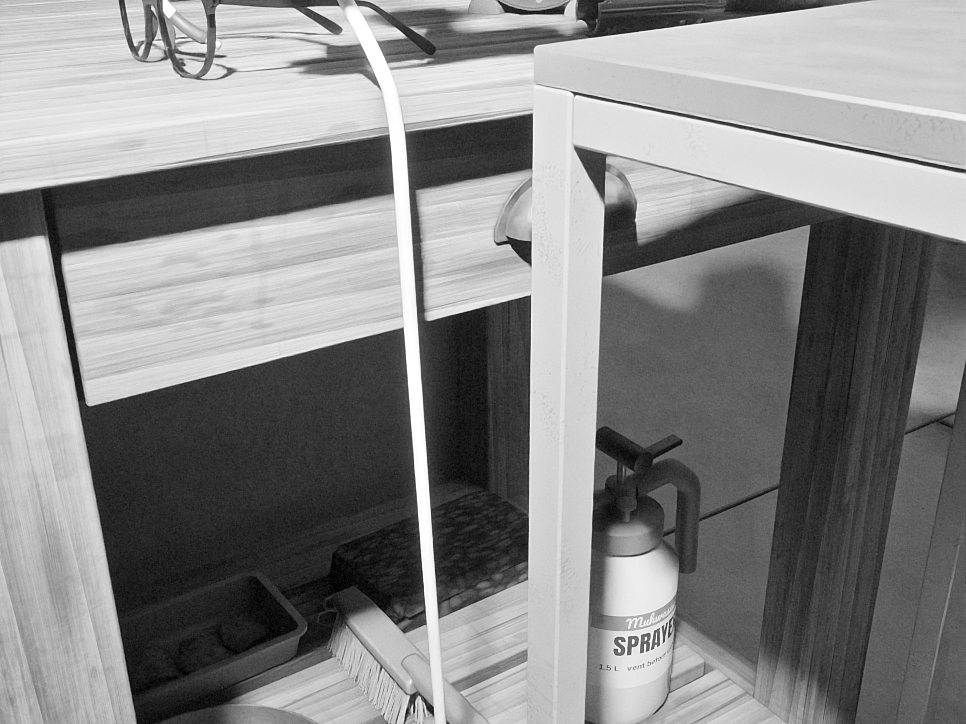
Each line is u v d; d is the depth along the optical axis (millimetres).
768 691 1022
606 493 944
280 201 527
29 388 480
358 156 542
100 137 440
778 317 2575
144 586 1210
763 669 1021
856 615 962
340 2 509
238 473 1260
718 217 702
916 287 838
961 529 862
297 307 553
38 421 487
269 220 527
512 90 544
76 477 507
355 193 549
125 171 451
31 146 427
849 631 965
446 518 1242
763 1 764
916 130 333
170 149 458
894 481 919
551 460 526
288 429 1277
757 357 2366
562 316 490
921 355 2366
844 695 1001
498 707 1028
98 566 529
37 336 474
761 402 2167
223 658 1081
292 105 482
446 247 591
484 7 773
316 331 564
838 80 375
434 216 580
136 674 1058
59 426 494
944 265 2897
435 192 575
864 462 883
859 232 810
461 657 1094
